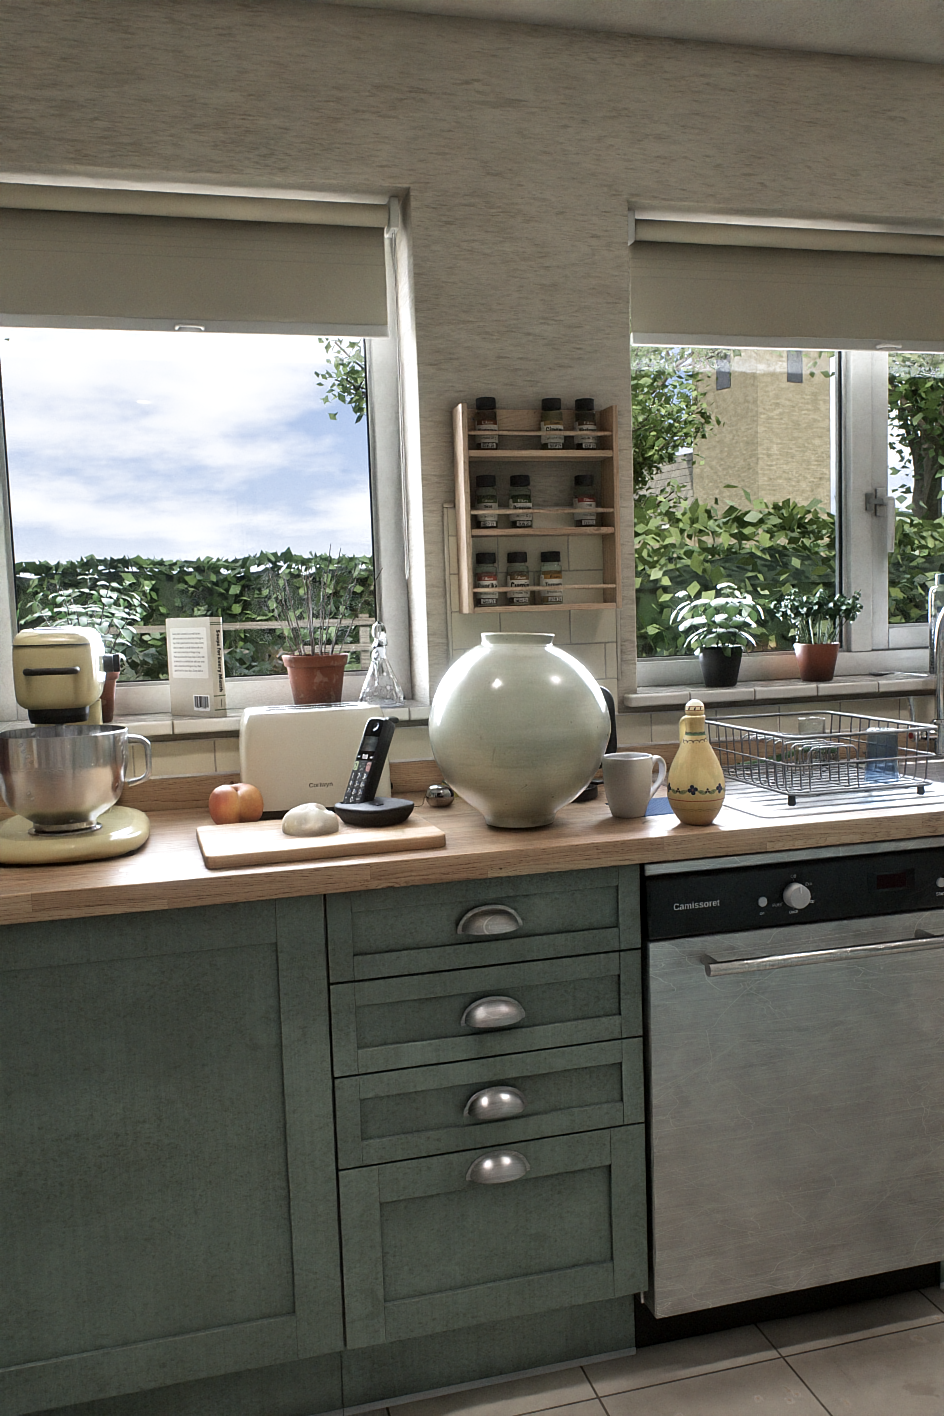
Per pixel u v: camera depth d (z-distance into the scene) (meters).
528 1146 1.789
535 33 2.230
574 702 1.777
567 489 2.324
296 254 2.230
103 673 1.905
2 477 2.227
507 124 2.231
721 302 2.464
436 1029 1.742
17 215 2.102
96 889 1.552
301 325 2.235
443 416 2.246
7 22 1.993
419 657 2.353
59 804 1.696
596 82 2.270
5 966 1.567
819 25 2.273
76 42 2.024
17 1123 1.596
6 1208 1.601
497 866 1.697
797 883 1.847
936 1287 2.097
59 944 1.583
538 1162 1.795
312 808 1.785
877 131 2.434
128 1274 1.653
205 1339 1.682
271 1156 1.692
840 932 1.888
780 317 2.502
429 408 2.238
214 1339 1.685
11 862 1.685
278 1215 1.703
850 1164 1.930
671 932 1.806
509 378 2.274
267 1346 1.707
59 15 2.013
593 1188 1.832
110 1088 1.624
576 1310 1.906
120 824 1.818
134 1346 1.656
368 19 2.148
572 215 2.279
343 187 2.185
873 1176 1.944
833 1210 1.929
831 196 2.419
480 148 2.222
